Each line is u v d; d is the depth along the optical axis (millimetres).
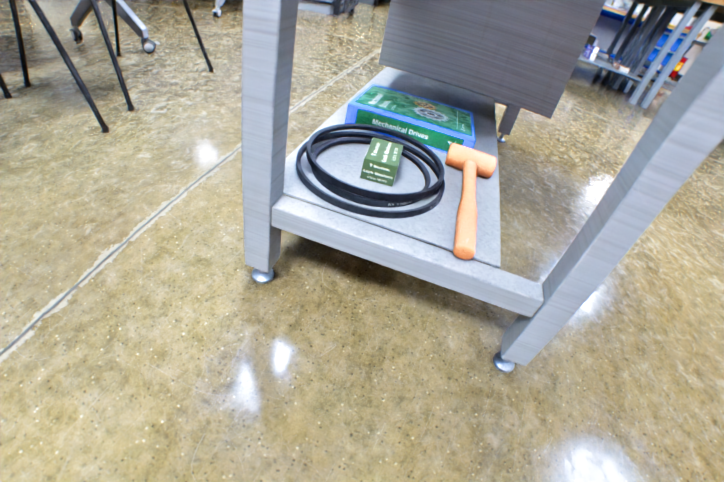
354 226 560
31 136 964
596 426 558
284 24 392
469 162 705
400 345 638
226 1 3156
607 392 613
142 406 484
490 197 685
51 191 793
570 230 1014
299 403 533
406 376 594
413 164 730
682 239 1119
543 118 1815
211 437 473
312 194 598
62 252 664
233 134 1113
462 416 551
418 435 520
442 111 895
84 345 533
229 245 755
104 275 643
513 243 915
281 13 376
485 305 739
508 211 1028
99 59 1539
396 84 1120
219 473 439
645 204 360
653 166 334
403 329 665
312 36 2318
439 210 622
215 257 724
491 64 846
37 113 1075
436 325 683
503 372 623
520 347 565
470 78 887
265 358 580
